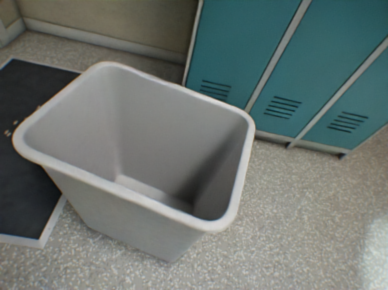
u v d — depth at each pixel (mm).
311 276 809
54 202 792
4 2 1190
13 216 742
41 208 772
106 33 1353
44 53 1268
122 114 650
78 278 679
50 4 1256
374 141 1346
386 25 672
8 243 699
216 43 769
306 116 982
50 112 426
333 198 1036
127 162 829
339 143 1094
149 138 687
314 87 864
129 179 901
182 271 742
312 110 953
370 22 670
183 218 343
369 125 985
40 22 1333
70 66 1243
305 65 798
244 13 687
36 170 849
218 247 809
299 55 772
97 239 752
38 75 1149
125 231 607
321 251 872
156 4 1198
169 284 713
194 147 649
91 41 1394
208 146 627
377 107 906
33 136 406
